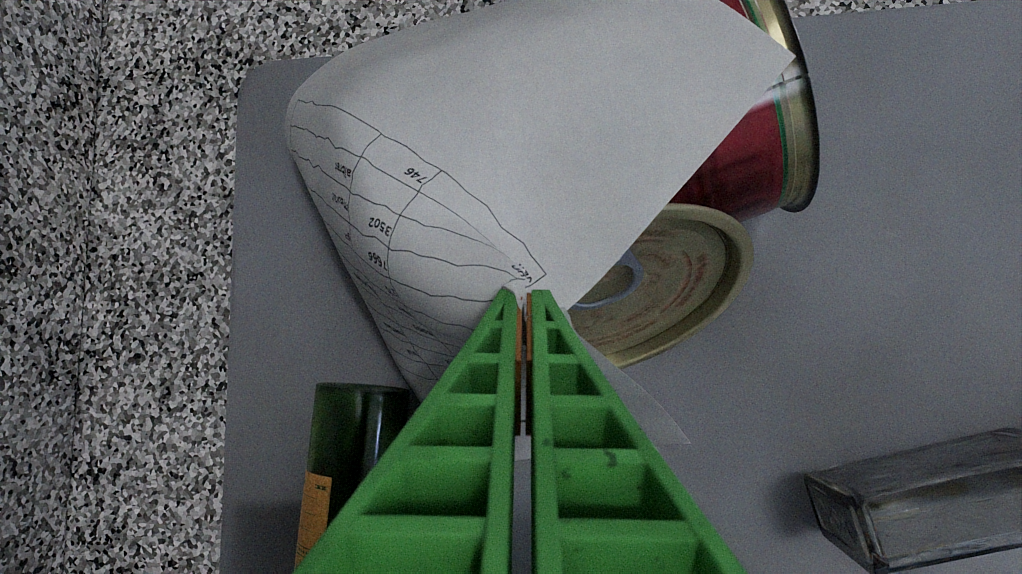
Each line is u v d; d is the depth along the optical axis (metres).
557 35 0.173
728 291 0.216
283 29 0.284
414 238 0.159
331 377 0.261
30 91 0.258
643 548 0.075
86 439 0.277
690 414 0.240
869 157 0.240
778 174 0.179
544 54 0.172
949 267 0.232
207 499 0.267
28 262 0.256
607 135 0.167
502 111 0.171
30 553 0.256
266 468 0.261
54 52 0.270
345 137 0.177
